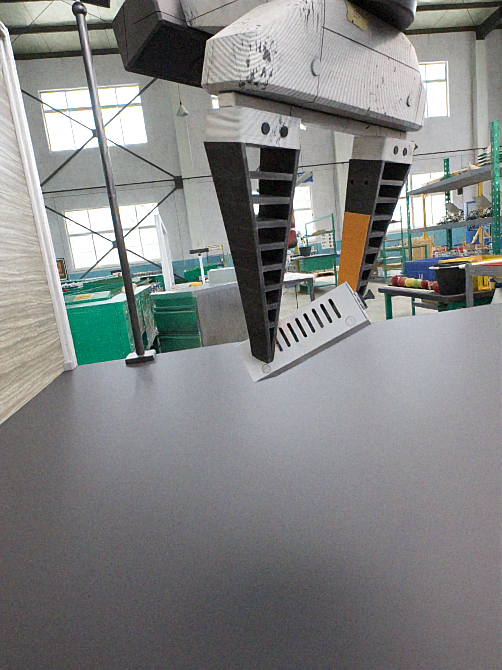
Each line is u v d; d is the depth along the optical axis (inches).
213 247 664.63
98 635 9.35
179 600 10.04
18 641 9.46
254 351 9.14
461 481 13.36
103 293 111.78
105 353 98.21
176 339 121.89
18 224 31.77
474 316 38.05
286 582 10.18
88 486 16.05
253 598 9.82
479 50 663.90
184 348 121.02
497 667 7.61
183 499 14.34
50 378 33.58
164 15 9.48
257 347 9.00
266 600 9.72
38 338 32.35
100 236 630.05
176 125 617.79
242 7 8.83
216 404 23.39
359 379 24.58
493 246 136.31
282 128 6.97
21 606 10.48
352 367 27.13
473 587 9.37
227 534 12.23
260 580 10.34
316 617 9.11
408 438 16.65
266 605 9.58
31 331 31.23
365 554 10.76
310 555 10.97
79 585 10.94
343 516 12.38
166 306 122.33
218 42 6.35
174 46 10.28
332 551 11.02
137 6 9.82
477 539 10.79
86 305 97.80
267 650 8.49
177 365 33.68
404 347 30.43
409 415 18.78
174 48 10.35
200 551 11.65
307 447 16.97
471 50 672.29
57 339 36.49
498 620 8.51
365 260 10.93
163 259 142.61
